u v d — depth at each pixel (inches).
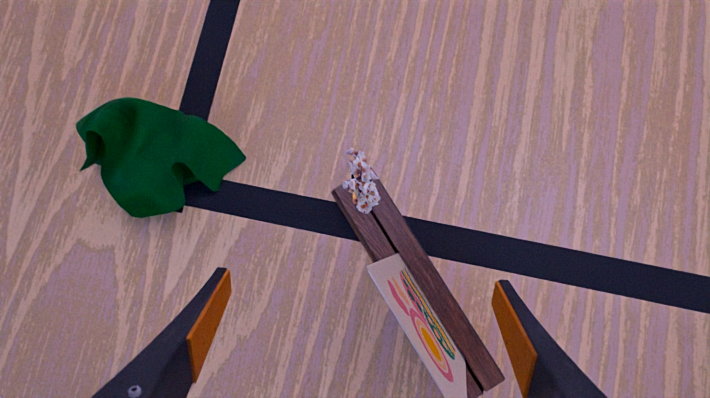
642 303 13.42
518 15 15.32
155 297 14.31
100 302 14.38
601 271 13.65
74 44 16.12
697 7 14.99
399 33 15.46
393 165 14.63
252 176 14.84
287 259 14.28
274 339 13.86
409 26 15.48
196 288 14.28
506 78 14.94
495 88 14.90
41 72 15.99
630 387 13.03
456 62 15.14
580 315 13.47
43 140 15.51
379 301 13.88
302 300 14.02
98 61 15.94
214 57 15.69
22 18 16.44
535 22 15.24
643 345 13.21
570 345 13.33
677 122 14.34
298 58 15.51
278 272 14.22
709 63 14.63
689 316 13.28
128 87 15.69
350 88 15.20
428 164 14.57
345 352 13.67
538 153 14.42
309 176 14.73
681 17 14.96
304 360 13.70
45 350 14.21
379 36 15.48
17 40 16.28
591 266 13.69
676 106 14.43
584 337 13.35
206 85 15.51
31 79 15.97
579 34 15.07
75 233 14.85
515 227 14.04
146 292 14.36
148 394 4.18
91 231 14.83
